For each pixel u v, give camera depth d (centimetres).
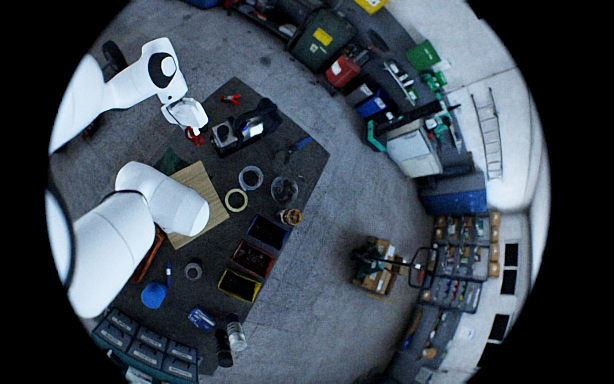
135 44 87.9
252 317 138.5
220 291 61.2
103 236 9.6
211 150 67.2
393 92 227.1
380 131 226.0
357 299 212.4
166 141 56.8
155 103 113.0
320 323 176.3
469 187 234.2
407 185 324.4
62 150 47.1
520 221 167.9
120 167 93.8
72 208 57.0
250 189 71.4
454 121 192.9
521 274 111.5
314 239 186.2
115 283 9.2
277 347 143.7
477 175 223.7
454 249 338.9
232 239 67.7
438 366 157.7
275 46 193.2
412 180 343.9
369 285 188.4
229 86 73.5
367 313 222.5
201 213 30.7
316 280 181.2
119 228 12.4
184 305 51.6
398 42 148.8
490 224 241.4
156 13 93.2
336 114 231.5
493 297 158.2
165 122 119.3
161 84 22.2
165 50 20.9
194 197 30.9
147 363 21.3
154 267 48.4
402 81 200.3
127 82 16.7
